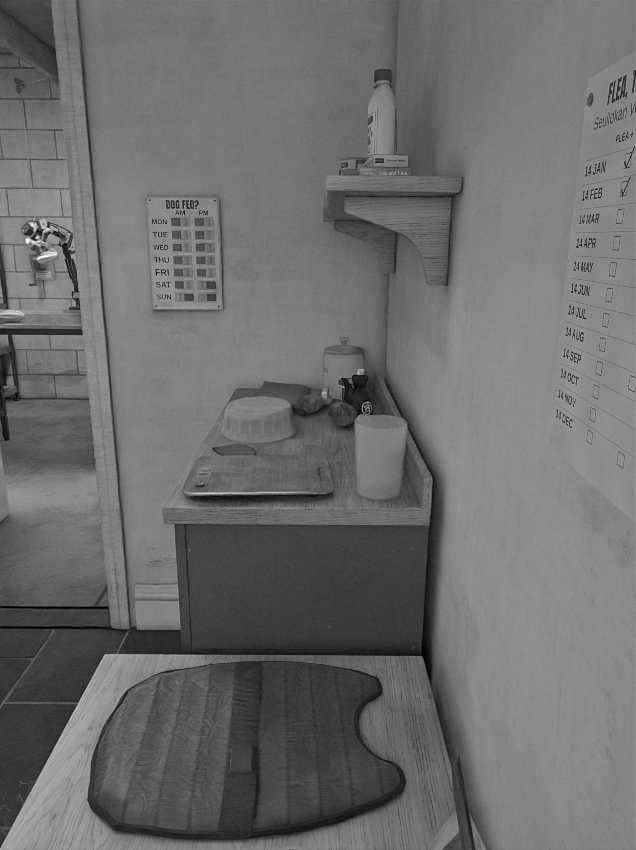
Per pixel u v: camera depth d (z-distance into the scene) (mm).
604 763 447
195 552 1053
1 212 5135
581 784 485
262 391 1773
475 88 831
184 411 1976
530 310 609
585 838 478
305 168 1783
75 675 1931
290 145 1767
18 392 5491
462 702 884
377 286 1872
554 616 543
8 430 4331
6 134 4977
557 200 542
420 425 1263
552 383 551
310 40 1696
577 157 500
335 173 1787
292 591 1073
